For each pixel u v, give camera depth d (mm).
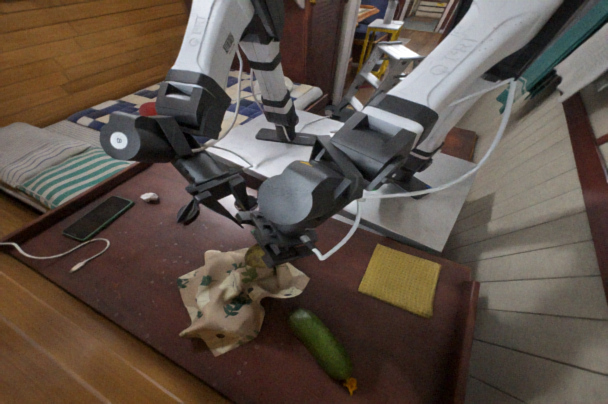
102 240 467
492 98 1358
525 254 460
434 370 335
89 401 214
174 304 389
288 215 172
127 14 1307
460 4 199
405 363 340
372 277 416
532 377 323
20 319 280
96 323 350
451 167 618
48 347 256
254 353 345
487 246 587
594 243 345
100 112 1275
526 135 734
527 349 351
